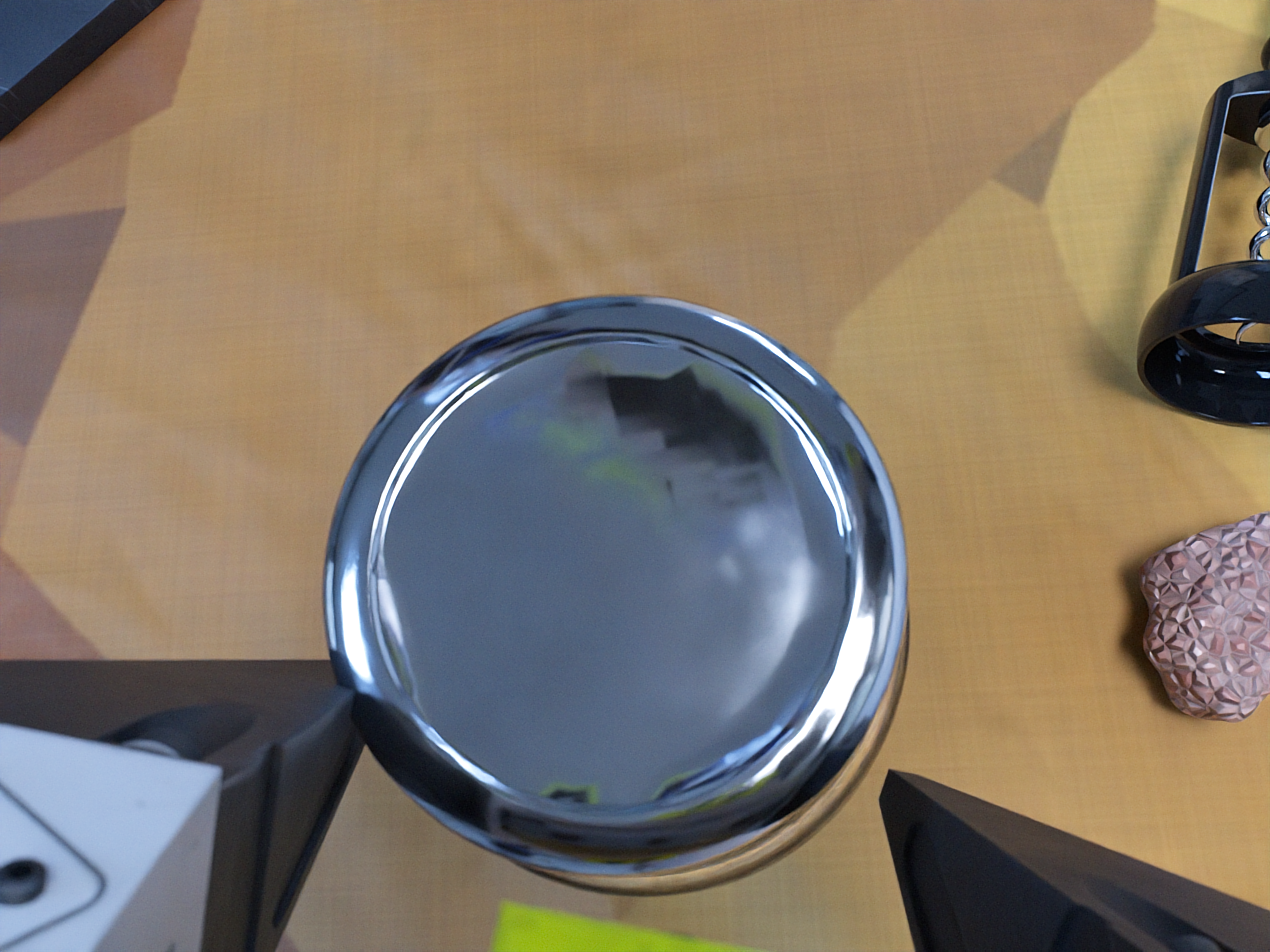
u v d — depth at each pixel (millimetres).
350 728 113
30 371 258
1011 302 239
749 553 111
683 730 106
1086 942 84
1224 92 227
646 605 110
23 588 242
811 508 111
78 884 55
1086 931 85
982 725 214
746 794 103
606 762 106
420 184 262
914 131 253
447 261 256
